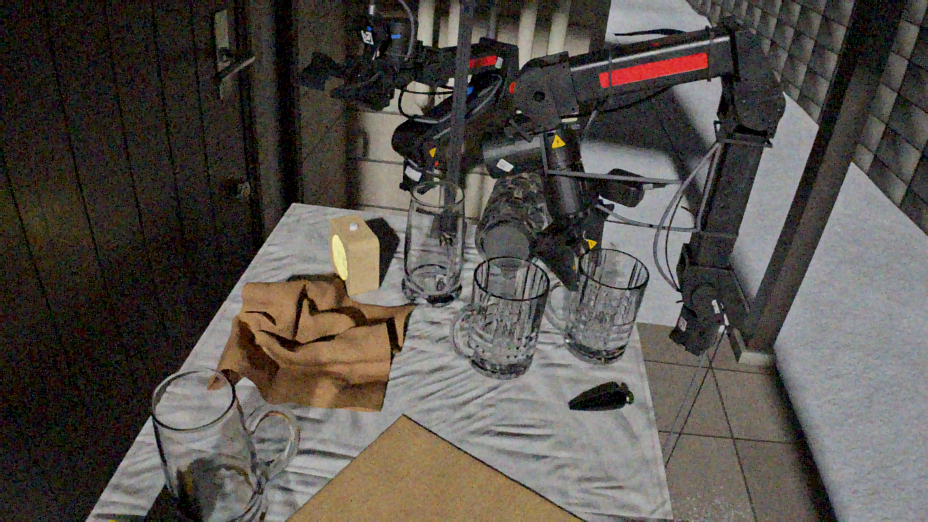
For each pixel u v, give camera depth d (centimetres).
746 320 197.1
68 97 61.8
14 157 55.1
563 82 68.0
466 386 76.2
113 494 57.4
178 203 91.7
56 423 66.3
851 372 186.4
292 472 62.9
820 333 205.5
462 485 63.1
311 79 93.8
